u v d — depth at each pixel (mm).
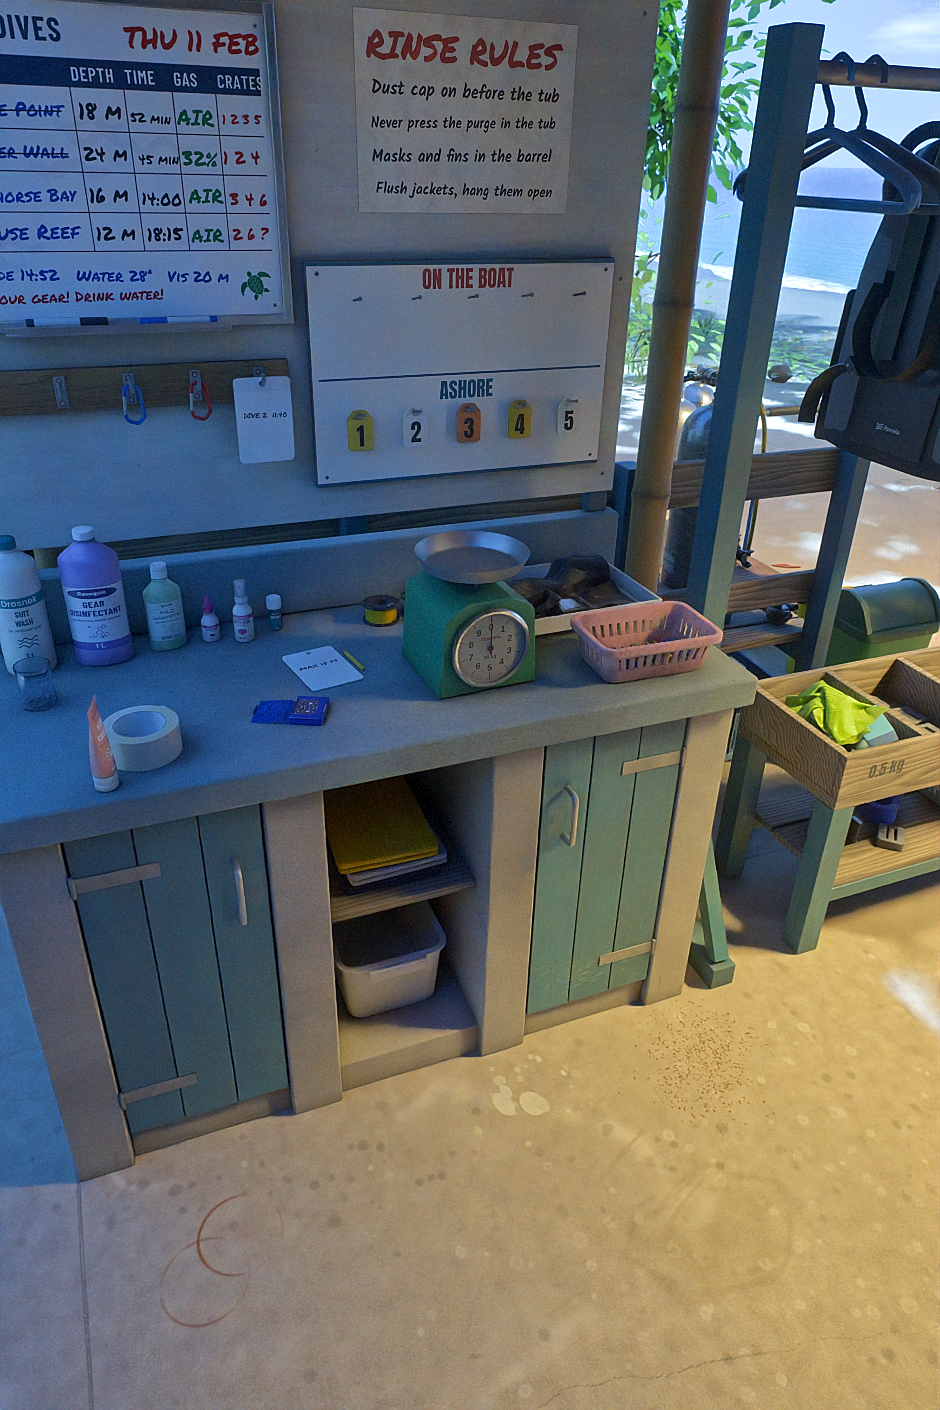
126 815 1409
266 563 1888
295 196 1614
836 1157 1852
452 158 1677
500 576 1586
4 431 1615
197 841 1517
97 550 1655
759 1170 1824
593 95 1717
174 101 1479
